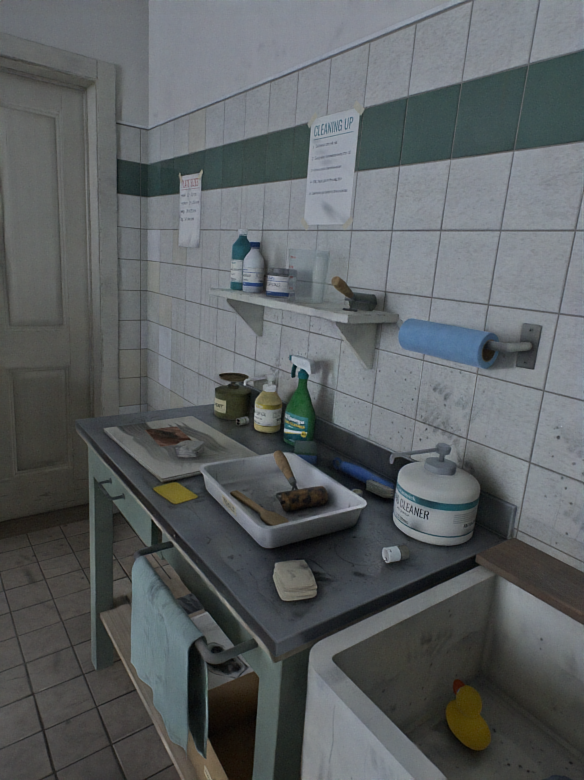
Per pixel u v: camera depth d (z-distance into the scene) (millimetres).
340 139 1454
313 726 759
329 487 1214
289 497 1137
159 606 988
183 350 2421
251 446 1542
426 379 1279
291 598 862
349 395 1516
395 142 1299
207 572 945
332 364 1562
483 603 1009
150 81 2487
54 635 1985
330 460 1479
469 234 1150
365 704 693
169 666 959
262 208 1797
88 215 2601
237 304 1772
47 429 2758
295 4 1580
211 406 1911
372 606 888
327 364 1581
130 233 2606
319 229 1561
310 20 1531
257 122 1779
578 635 905
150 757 1543
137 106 2498
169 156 2369
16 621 2046
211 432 1601
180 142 2266
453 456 1232
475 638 1021
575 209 968
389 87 1300
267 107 1725
